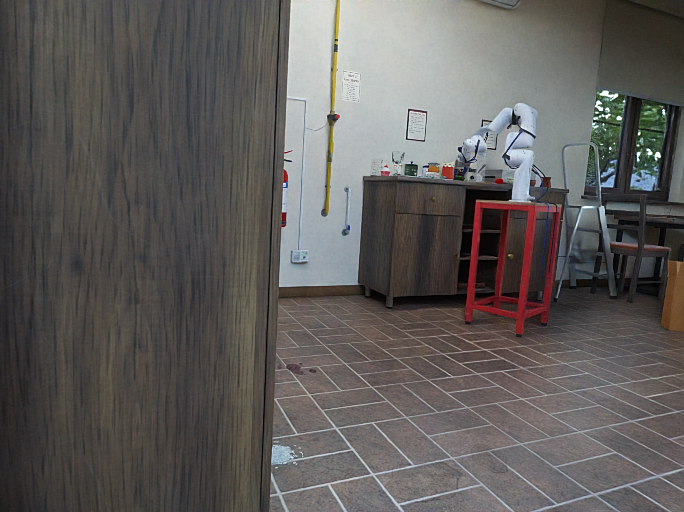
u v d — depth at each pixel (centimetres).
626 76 436.5
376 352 230.5
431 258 321.3
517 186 283.4
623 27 426.7
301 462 133.3
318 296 346.0
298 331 257.3
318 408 167.2
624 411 179.7
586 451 148.5
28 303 69.8
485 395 186.9
